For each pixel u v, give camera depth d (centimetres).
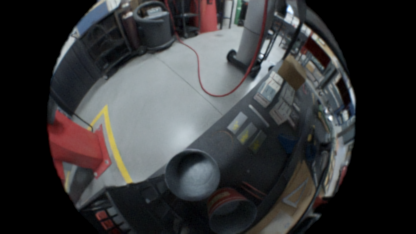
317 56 30.0
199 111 74.0
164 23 79.2
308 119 38.8
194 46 118.2
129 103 77.8
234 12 158.1
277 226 13.6
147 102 77.8
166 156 60.1
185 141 64.7
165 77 90.0
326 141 25.0
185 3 94.9
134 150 60.5
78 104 80.8
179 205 24.8
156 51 112.0
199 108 75.1
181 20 130.5
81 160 27.9
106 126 67.4
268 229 14.3
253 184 28.3
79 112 75.1
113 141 61.9
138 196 11.2
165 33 93.2
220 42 126.6
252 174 30.1
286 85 45.1
